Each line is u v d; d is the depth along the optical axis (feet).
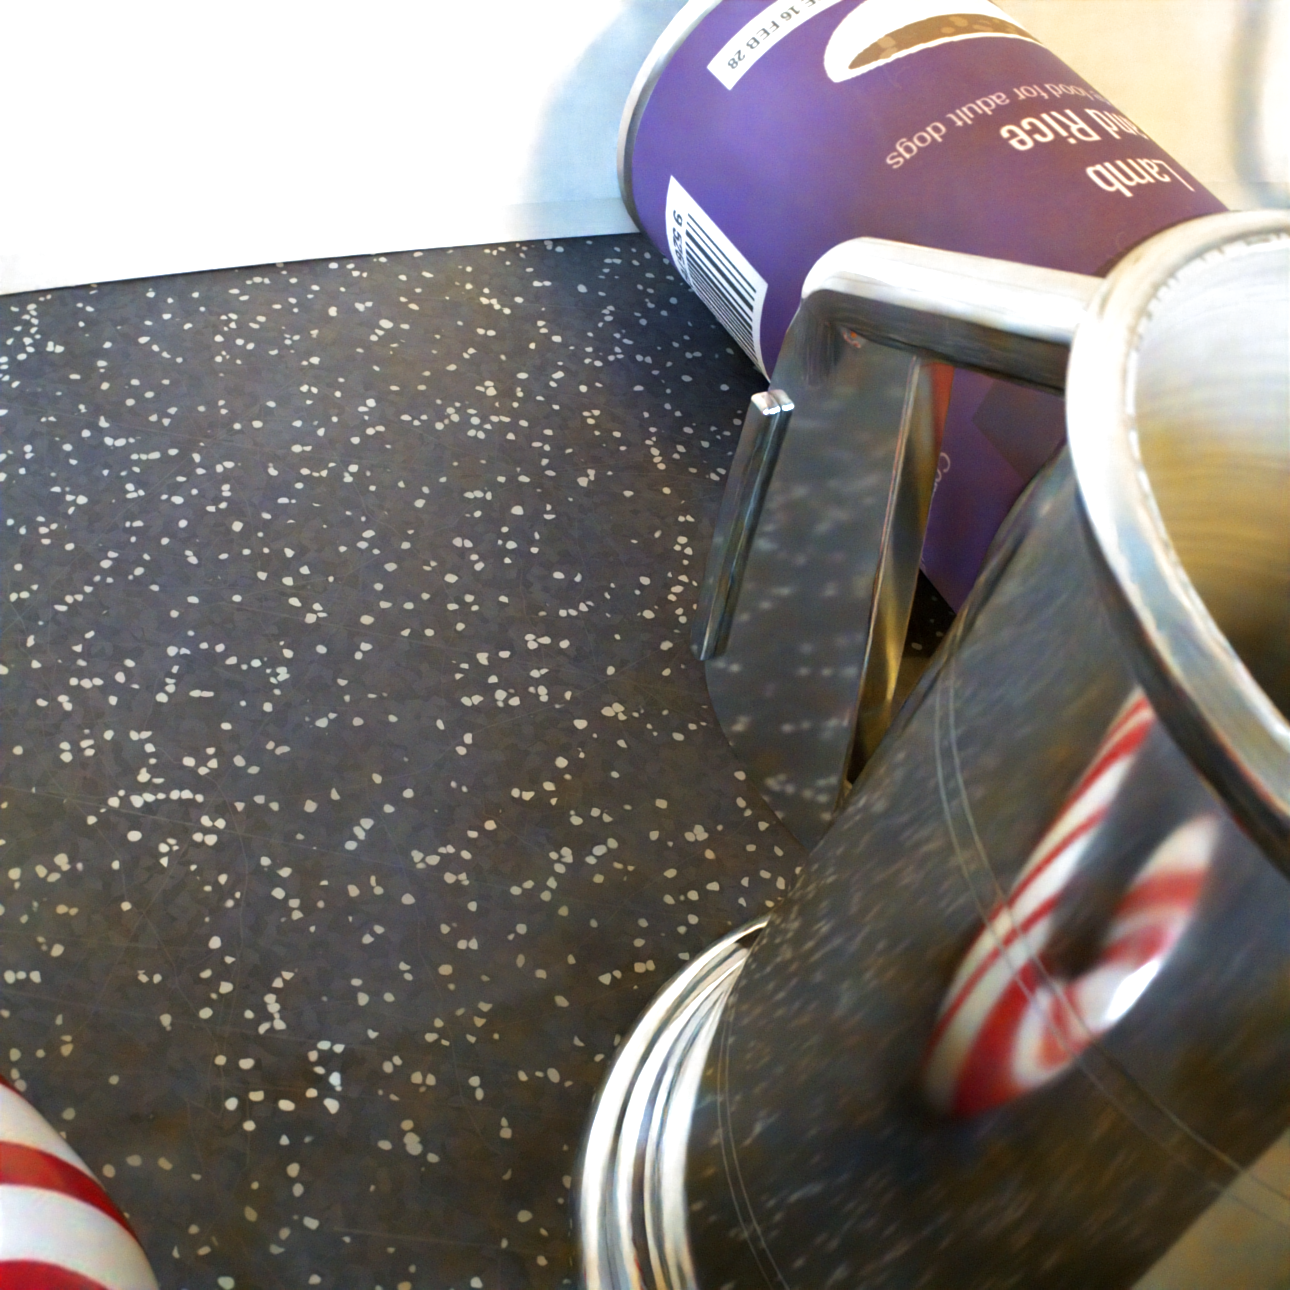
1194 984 0.319
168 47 0.837
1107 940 0.336
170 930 0.672
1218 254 0.389
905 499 0.560
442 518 0.853
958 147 0.764
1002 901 0.366
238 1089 0.634
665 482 0.903
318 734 0.751
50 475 0.820
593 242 1.033
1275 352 0.444
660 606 0.844
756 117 0.827
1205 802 0.305
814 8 0.828
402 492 0.860
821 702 0.628
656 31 0.948
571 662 0.808
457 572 0.831
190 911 0.680
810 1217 0.465
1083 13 1.049
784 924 0.511
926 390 0.536
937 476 0.759
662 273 1.026
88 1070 0.625
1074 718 0.339
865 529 0.574
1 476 0.813
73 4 0.794
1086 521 0.338
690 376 0.966
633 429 0.926
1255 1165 0.328
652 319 0.993
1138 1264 0.366
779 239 0.818
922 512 0.569
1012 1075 0.372
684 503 0.895
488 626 0.813
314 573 0.812
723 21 0.850
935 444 0.553
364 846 0.718
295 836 0.714
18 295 0.902
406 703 0.773
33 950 0.652
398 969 0.683
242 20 0.842
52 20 0.796
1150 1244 0.360
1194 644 0.295
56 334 0.887
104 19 0.808
